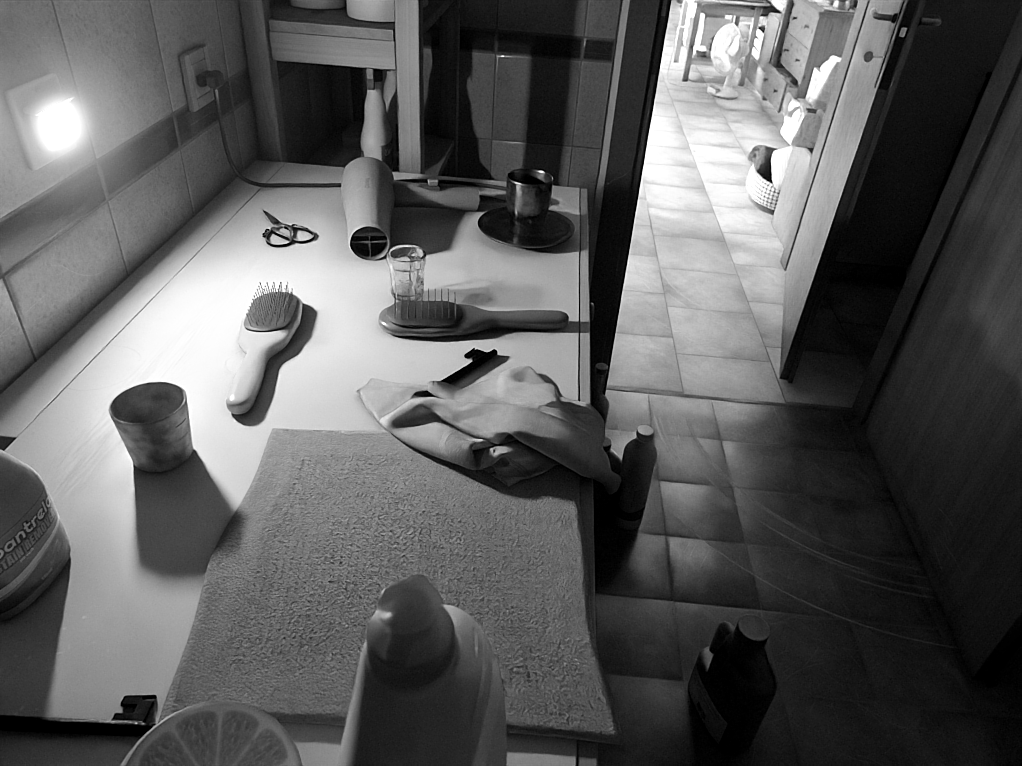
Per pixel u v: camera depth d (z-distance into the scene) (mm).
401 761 235
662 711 1464
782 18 5142
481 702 277
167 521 618
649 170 4061
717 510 1933
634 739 1413
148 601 553
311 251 1040
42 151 761
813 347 2635
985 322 1659
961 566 1643
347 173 1104
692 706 1476
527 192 1054
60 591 555
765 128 4872
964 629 1605
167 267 977
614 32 1650
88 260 870
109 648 519
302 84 1536
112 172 901
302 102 1546
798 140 3081
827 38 4592
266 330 830
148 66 957
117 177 913
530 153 1824
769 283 3026
